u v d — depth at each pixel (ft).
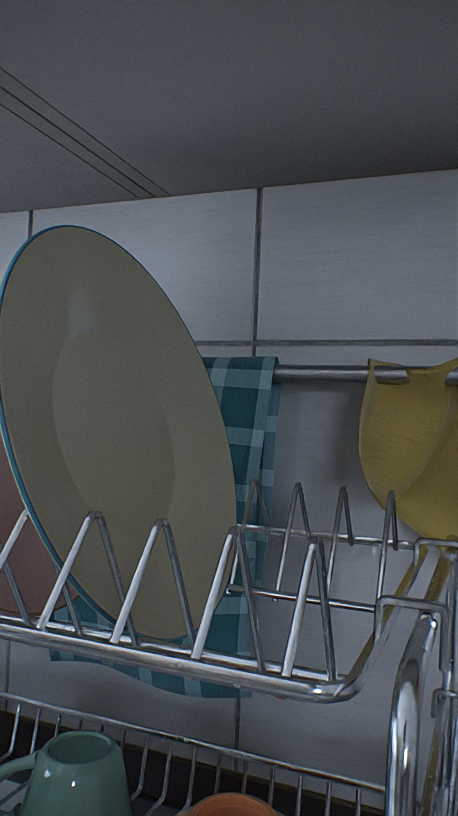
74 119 1.505
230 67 1.254
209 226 1.952
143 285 1.344
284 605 1.822
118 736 2.003
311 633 1.791
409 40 1.141
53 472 0.938
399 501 1.639
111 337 1.251
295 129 1.505
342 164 1.694
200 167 1.757
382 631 0.774
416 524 1.607
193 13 1.092
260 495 1.445
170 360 1.410
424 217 1.720
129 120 1.497
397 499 1.641
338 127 1.485
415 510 1.614
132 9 1.089
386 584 1.721
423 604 0.756
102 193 1.997
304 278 1.837
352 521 1.760
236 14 1.090
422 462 1.537
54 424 1.007
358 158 1.651
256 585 1.743
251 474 1.665
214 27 1.129
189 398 1.440
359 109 1.397
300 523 1.814
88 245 1.171
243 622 1.670
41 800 1.350
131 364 1.297
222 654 0.900
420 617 0.738
